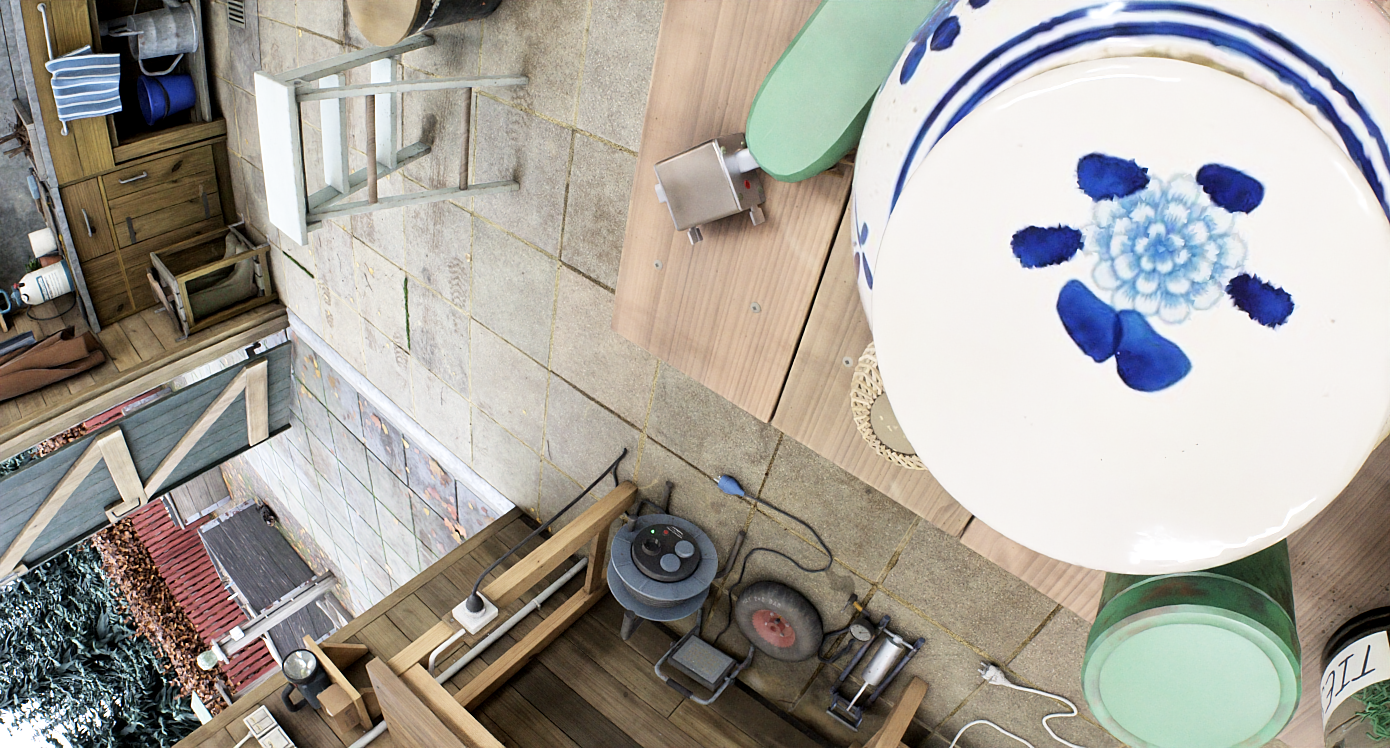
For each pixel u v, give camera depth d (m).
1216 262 0.102
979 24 0.152
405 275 2.231
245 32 2.295
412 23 1.281
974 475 0.151
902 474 0.426
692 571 1.670
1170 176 0.101
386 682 1.310
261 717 1.582
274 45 2.189
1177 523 0.124
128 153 2.406
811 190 0.382
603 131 1.463
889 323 0.149
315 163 2.323
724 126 0.397
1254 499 0.111
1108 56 0.126
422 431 2.630
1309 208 0.087
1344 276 0.087
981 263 0.130
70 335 2.404
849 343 0.410
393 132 1.635
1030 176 0.117
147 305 2.836
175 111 2.617
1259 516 0.112
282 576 5.055
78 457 2.429
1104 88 0.102
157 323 2.781
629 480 1.943
